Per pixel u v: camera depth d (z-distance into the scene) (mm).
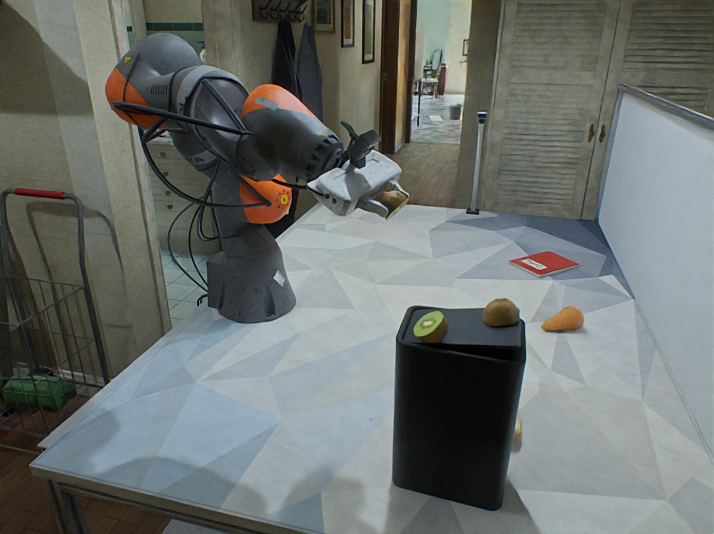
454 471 907
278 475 991
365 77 5235
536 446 1067
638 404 1193
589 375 1294
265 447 1058
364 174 905
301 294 1688
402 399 877
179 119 867
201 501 934
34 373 2156
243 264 1482
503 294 1700
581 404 1191
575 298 1678
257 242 1502
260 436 1087
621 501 942
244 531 936
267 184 1371
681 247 1336
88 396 2160
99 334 2006
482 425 847
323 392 1224
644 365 1336
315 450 1052
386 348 1399
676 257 1362
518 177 3036
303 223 2329
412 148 7505
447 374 828
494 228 2289
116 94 1074
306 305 1619
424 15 14086
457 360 811
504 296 1687
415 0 7126
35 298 2170
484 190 3106
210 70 1006
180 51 1121
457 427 865
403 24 6860
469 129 3498
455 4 13925
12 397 1927
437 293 1702
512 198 3087
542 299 1670
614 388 1247
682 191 1372
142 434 1090
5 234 1950
